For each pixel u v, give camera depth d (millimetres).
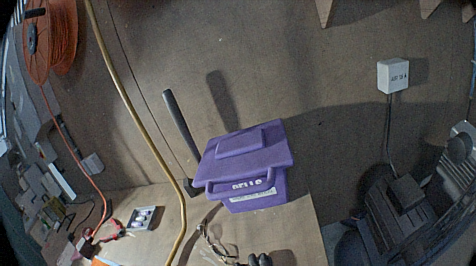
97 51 364
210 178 297
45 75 234
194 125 477
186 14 333
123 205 548
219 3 322
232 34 357
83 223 505
